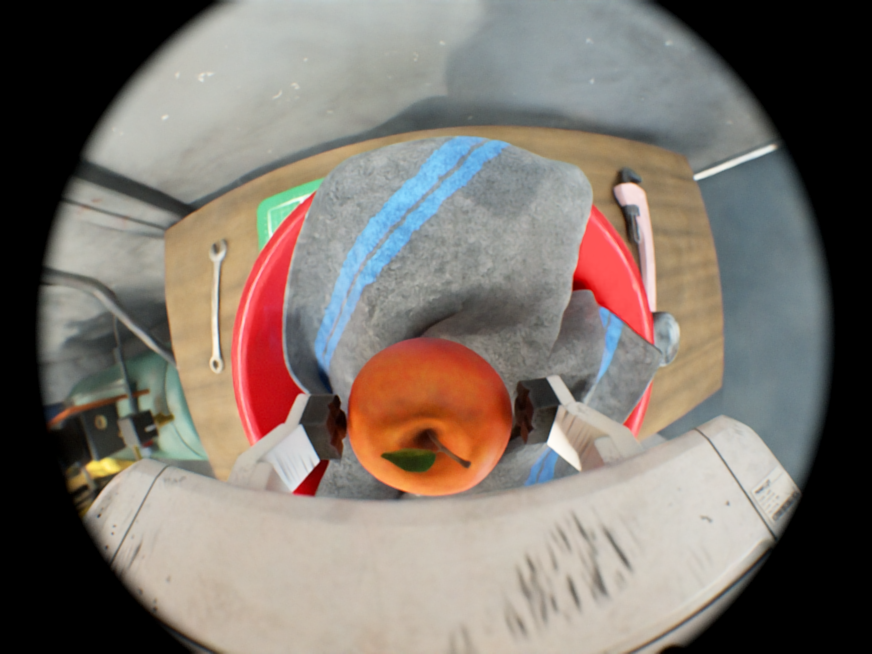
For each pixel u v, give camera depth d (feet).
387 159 0.590
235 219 1.010
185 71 0.311
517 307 0.756
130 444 1.195
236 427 1.098
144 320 2.736
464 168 0.623
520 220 0.689
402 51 0.605
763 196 0.972
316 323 0.915
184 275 1.007
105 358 3.103
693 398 1.282
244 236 1.024
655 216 1.148
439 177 0.636
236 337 0.616
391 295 0.727
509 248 0.752
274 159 1.069
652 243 1.094
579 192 0.614
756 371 1.458
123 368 1.251
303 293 0.802
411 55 0.634
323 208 0.607
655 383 1.233
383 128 1.118
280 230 0.602
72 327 1.293
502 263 0.779
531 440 0.286
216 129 0.647
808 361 0.811
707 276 1.214
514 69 0.746
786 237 0.871
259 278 0.611
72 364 2.113
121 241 0.877
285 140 0.953
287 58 0.480
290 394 0.857
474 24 0.492
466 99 0.971
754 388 1.484
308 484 0.744
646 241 1.083
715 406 2.102
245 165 0.999
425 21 0.468
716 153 1.121
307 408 0.276
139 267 1.314
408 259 0.697
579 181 0.608
